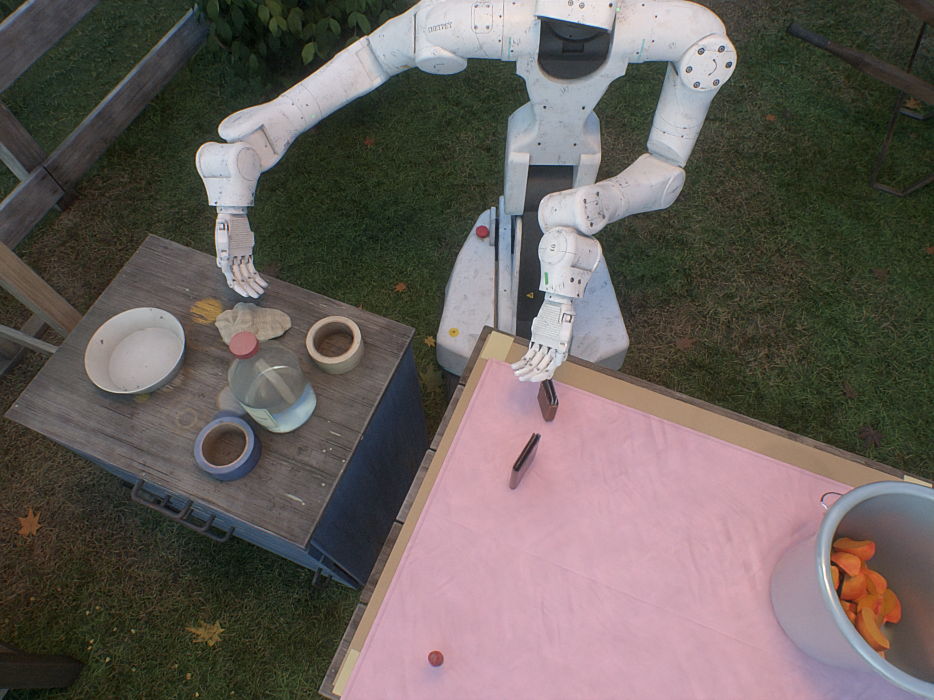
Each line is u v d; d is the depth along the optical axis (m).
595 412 1.269
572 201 1.073
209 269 1.339
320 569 1.459
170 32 2.637
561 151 1.320
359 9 1.895
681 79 1.099
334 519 1.227
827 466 1.218
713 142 2.619
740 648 1.069
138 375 1.218
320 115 1.262
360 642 1.075
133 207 2.447
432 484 1.202
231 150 1.124
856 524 1.050
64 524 1.893
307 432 1.168
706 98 1.141
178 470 1.134
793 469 1.214
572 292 1.087
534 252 1.561
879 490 0.923
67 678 1.664
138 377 1.216
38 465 1.976
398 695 1.037
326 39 1.936
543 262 1.093
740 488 1.197
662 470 1.213
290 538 1.078
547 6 0.980
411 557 1.139
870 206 2.449
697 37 1.050
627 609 1.098
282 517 1.095
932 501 0.923
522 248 1.556
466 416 1.266
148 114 2.689
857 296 2.263
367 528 1.511
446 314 1.799
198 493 1.115
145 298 1.305
